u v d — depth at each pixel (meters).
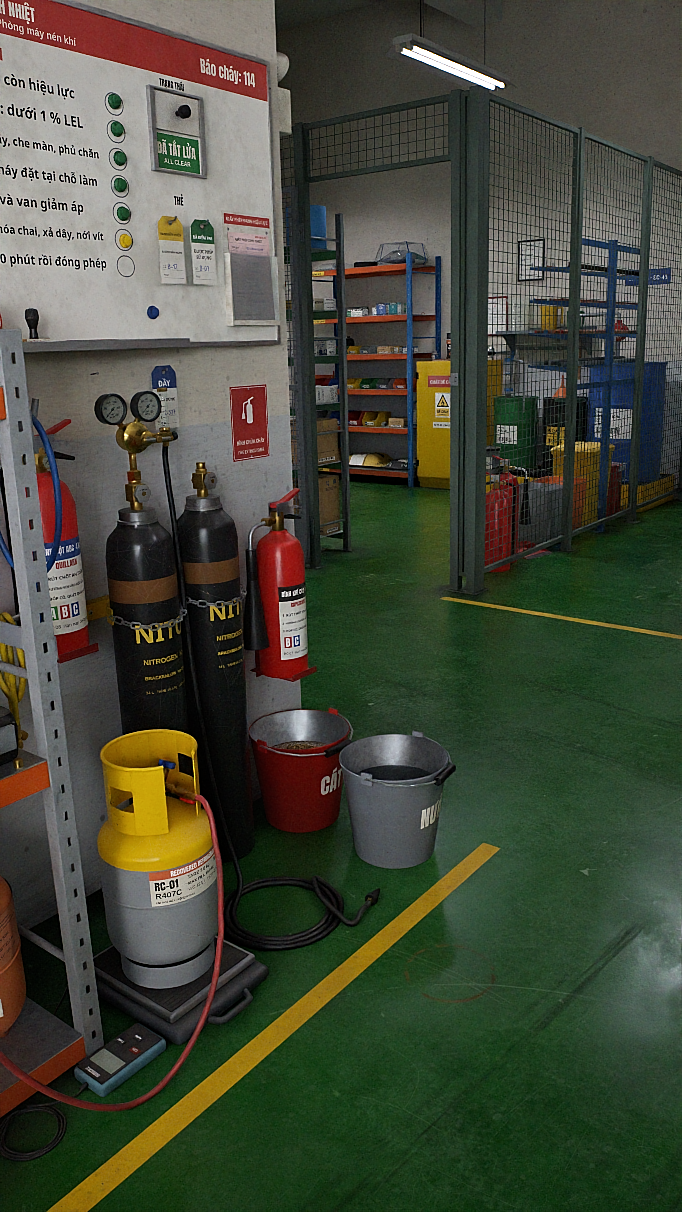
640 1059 1.656
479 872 2.273
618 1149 1.467
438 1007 1.810
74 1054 1.650
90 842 2.198
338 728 2.586
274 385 2.478
